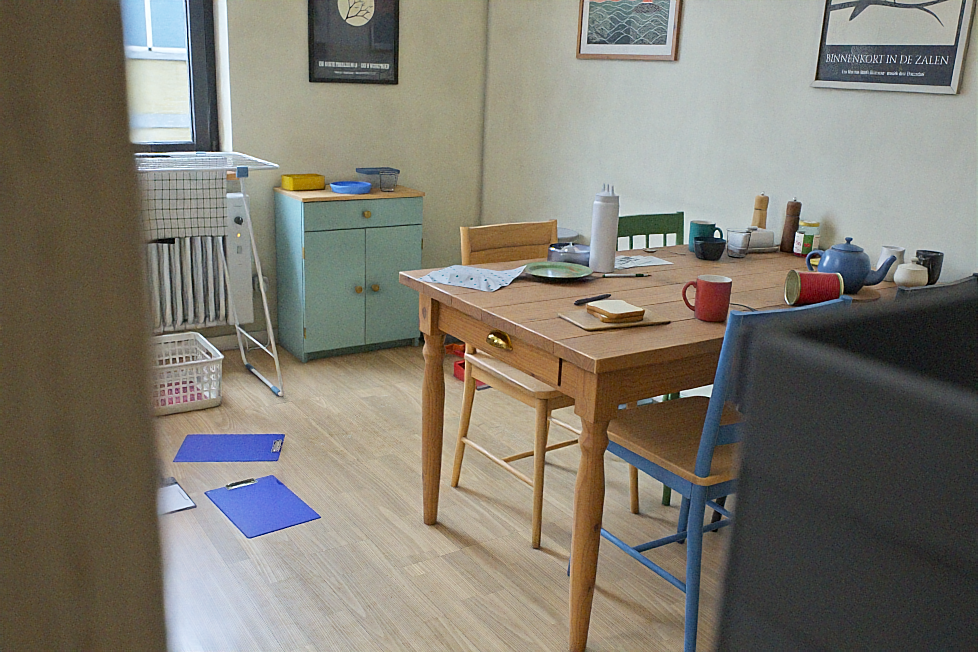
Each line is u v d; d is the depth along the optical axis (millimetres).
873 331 209
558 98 4041
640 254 2839
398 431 3301
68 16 96
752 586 199
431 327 2441
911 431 157
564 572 2423
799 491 185
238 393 3605
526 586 2350
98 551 114
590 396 1885
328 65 4043
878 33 2701
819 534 182
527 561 2469
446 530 2615
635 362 1850
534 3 4104
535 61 4151
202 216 3444
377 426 3338
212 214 3467
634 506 2752
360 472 2959
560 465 3076
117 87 101
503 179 4487
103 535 113
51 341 104
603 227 2524
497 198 4553
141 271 108
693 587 2016
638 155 3651
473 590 2321
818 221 2970
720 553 2553
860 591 175
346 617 2186
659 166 3558
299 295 3942
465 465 3044
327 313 3978
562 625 2191
